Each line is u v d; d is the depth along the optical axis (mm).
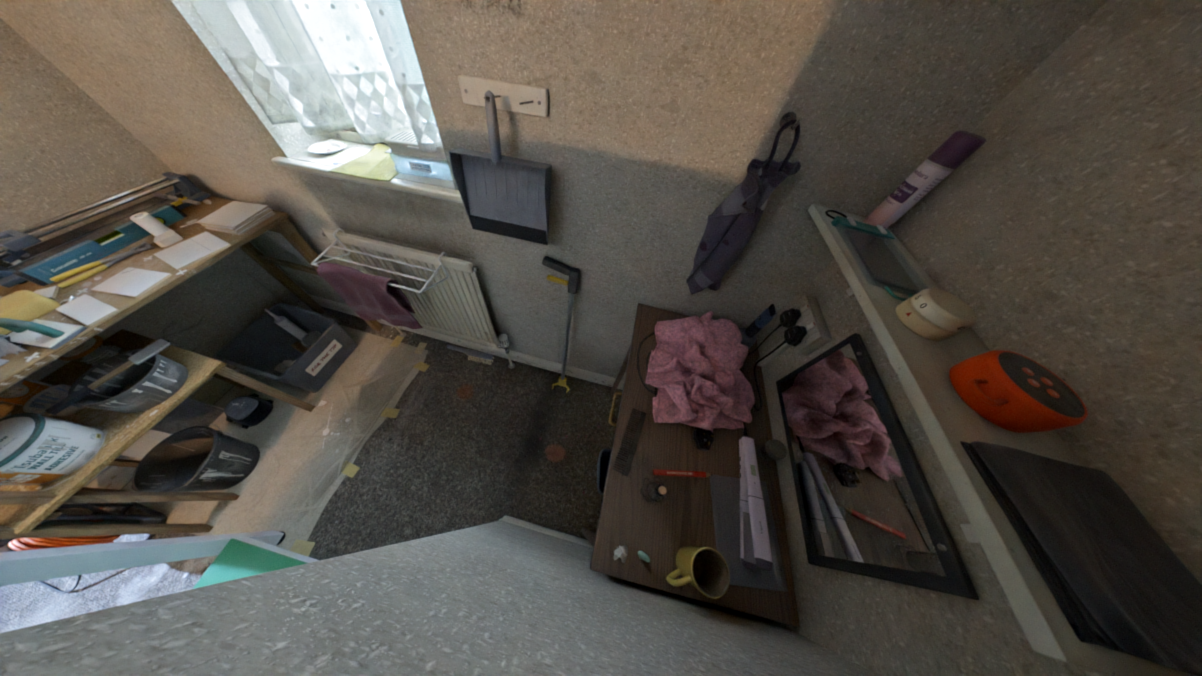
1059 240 291
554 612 281
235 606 142
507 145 626
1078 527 192
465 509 1126
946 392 278
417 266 922
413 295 1182
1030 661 242
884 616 365
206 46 587
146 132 847
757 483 571
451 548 410
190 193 951
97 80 725
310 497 1083
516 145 621
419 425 1310
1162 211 231
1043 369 254
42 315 630
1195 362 202
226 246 835
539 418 1394
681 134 525
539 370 1557
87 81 735
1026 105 343
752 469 595
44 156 737
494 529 744
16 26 645
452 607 224
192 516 1002
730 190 585
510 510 1141
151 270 753
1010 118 358
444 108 588
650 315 909
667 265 796
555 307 1096
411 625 180
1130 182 251
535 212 698
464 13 451
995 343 327
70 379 813
